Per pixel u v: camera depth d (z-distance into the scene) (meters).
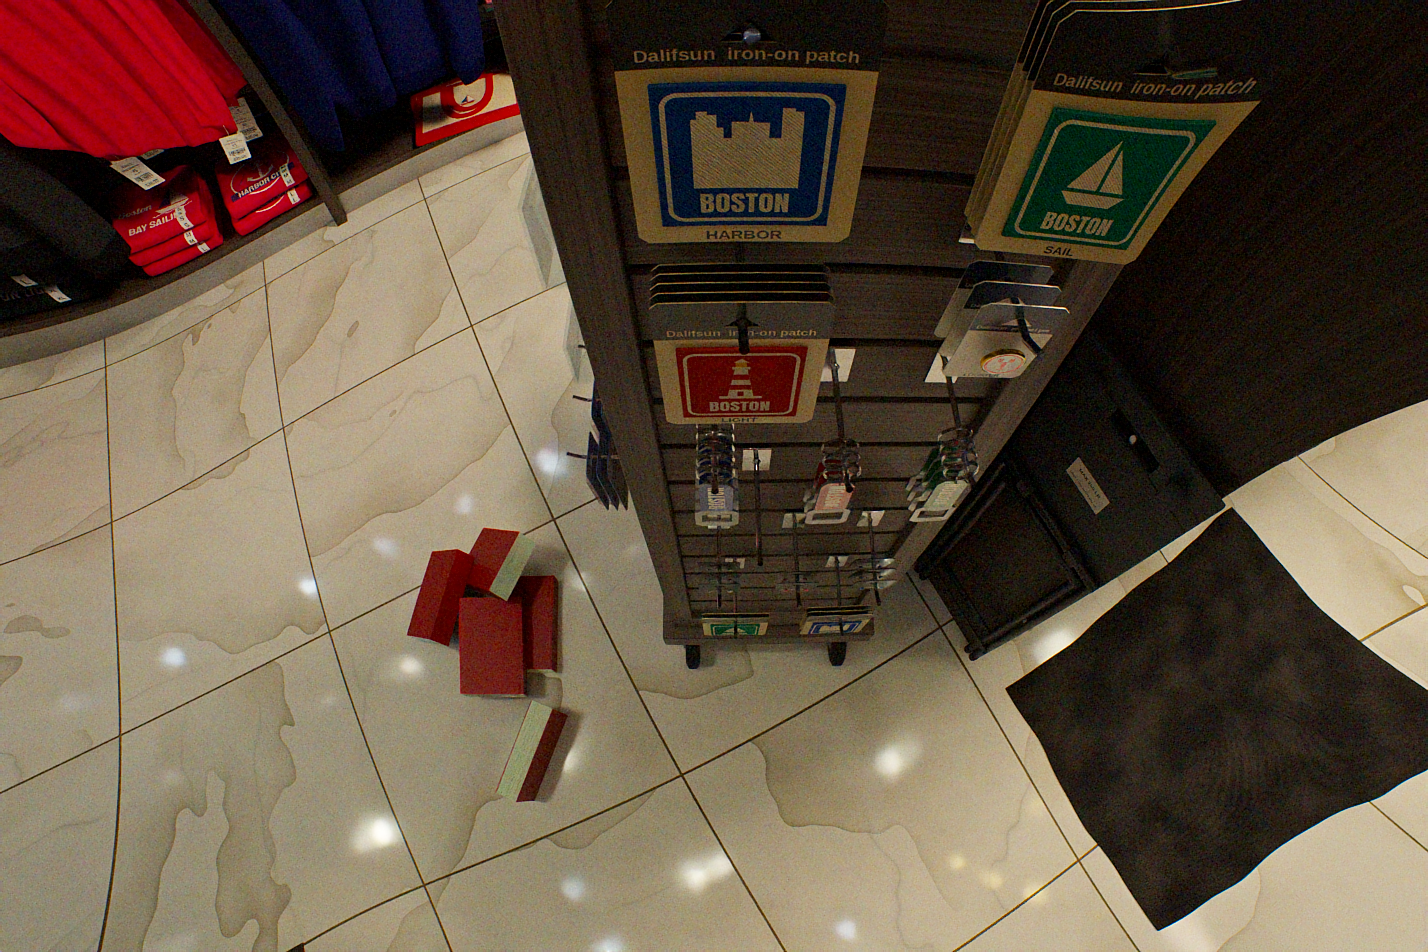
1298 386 0.471
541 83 0.263
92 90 1.358
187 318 1.842
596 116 0.283
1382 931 1.100
